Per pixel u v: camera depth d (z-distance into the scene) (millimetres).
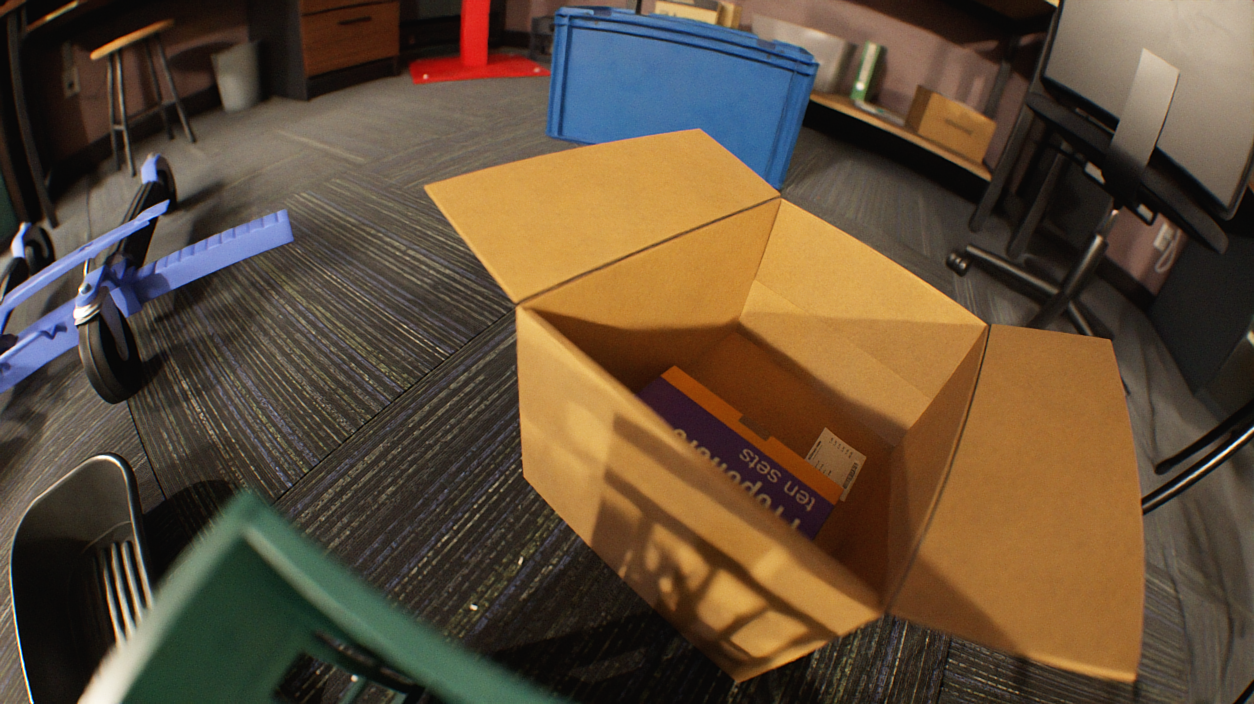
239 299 523
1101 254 607
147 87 996
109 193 750
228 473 346
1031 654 113
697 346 537
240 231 497
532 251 307
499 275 287
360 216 712
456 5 1814
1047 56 449
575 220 339
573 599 338
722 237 425
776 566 206
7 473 208
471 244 294
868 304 449
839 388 522
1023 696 266
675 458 228
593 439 282
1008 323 785
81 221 636
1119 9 281
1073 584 127
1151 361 876
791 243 487
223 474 344
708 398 409
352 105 1236
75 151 803
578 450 304
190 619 70
